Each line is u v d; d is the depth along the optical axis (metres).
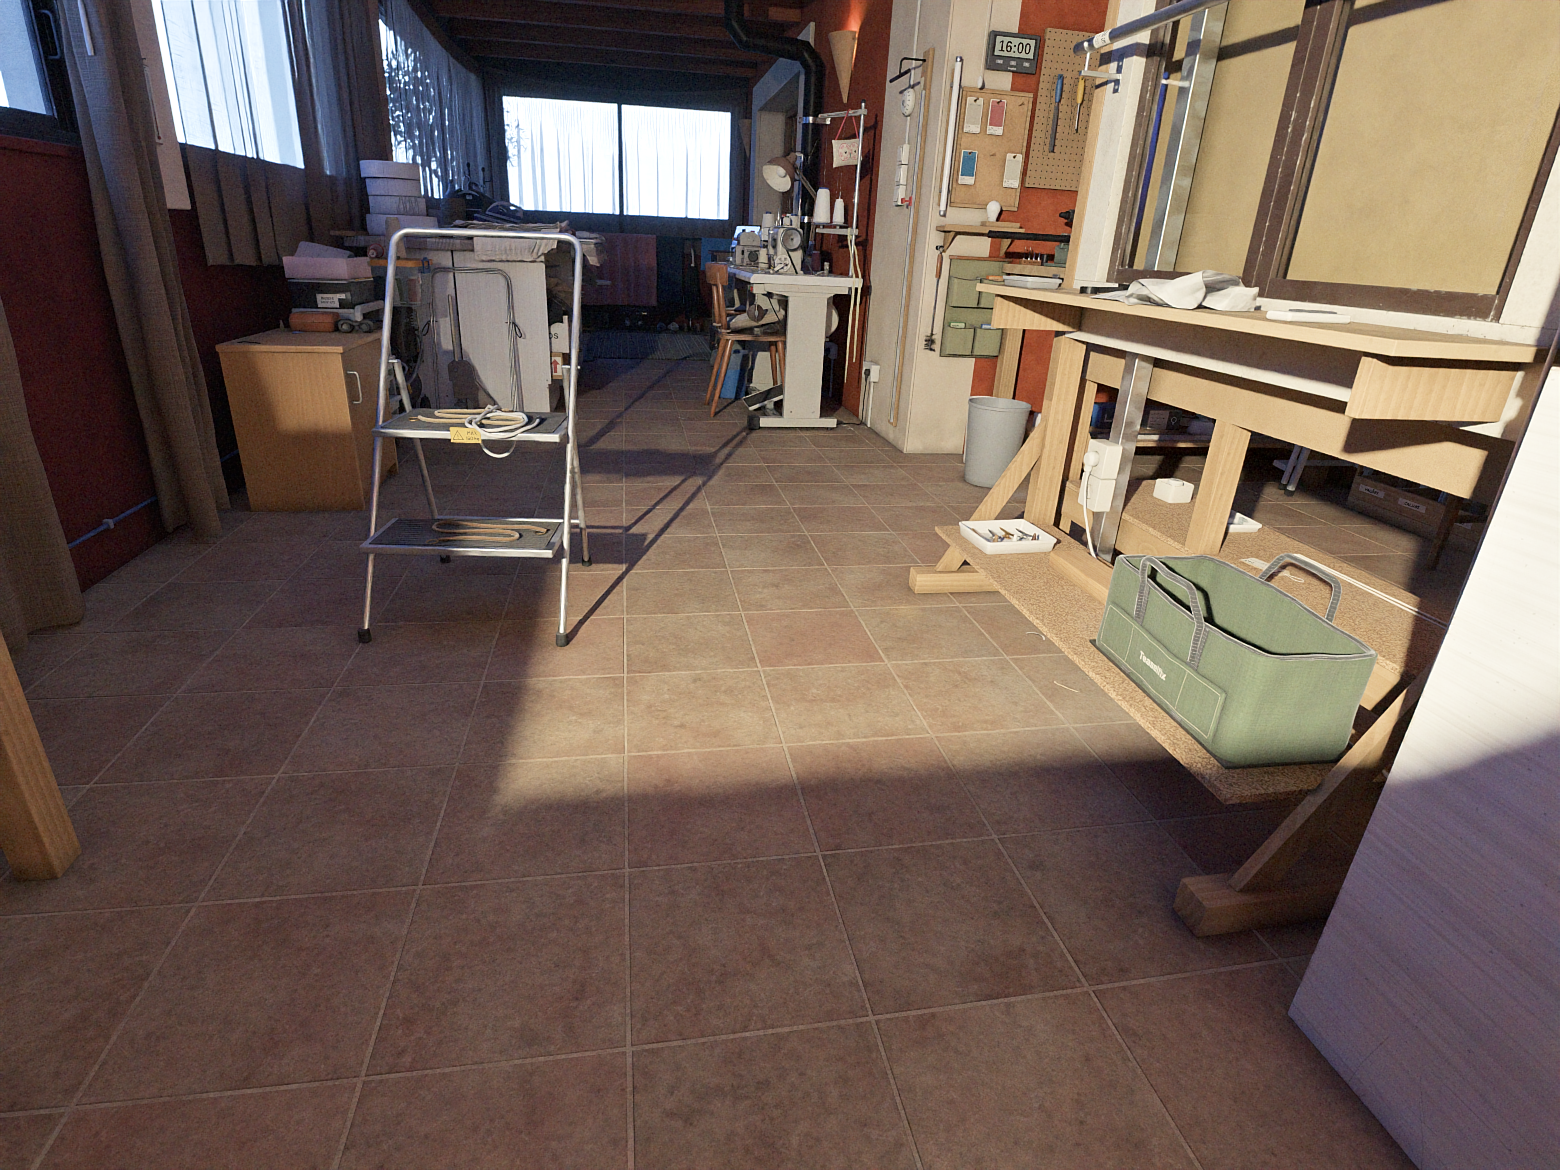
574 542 2.541
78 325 2.035
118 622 1.896
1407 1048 0.868
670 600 2.166
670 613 2.091
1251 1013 1.037
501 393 4.116
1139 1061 0.969
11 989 0.976
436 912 1.135
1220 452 1.726
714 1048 0.963
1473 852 0.796
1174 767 1.550
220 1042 0.932
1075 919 1.179
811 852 1.289
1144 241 1.955
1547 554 0.724
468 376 3.970
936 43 3.326
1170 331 1.662
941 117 3.323
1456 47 1.189
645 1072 0.930
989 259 3.570
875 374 4.225
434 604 2.074
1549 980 0.725
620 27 6.203
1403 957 0.873
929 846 1.314
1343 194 1.399
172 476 2.349
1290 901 1.161
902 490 3.269
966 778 1.490
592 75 7.974
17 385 1.666
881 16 4.011
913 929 1.149
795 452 3.786
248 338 2.610
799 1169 0.837
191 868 1.184
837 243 4.969
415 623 1.971
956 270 3.575
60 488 1.960
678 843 1.293
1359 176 1.366
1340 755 1.221
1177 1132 0.889
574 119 8.034
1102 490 2.003
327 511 2.713
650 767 1.477
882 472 3.520
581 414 4.372
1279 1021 1.027
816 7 5.322
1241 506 3.297
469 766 1.452
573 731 1.572
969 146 3.375
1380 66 1.315
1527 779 0.744
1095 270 1.923
